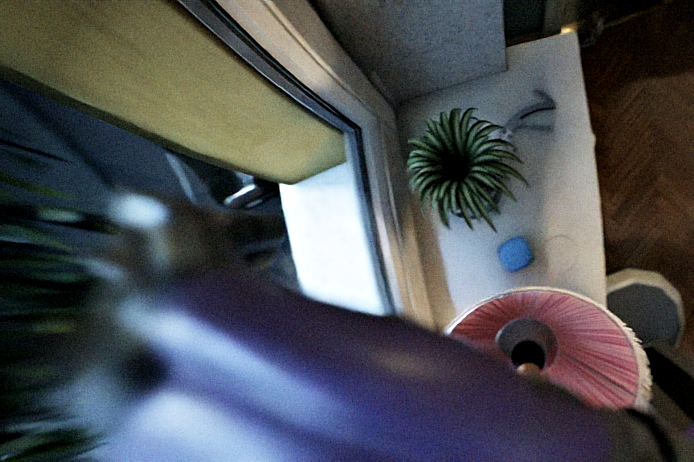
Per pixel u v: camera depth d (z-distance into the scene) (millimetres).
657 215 1084
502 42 302
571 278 450
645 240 1127
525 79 362
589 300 254
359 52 276
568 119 373
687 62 871
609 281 1010
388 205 348
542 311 362
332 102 245
